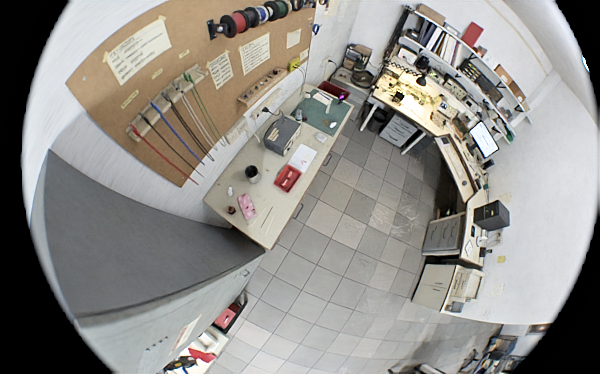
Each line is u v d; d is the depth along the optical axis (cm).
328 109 126.6
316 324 121.8
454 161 159.6
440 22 96.1
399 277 153.8
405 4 115.7
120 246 15.6
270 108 117.0
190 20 29.0
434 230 166.2
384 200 198.8
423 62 149.4
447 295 93.2
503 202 107.5
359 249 167.9
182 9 23.8
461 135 171.5
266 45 69.7
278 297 133.5
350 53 207.4
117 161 28.2
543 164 52.9
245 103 74.6
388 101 174.8
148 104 32.5
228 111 74.2
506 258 67.5
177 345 18.4
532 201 60.6
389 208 194.6
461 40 97.9
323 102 134.2
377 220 185.9
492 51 86.0
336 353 101.4
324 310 131.2
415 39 128.2
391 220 187.5
